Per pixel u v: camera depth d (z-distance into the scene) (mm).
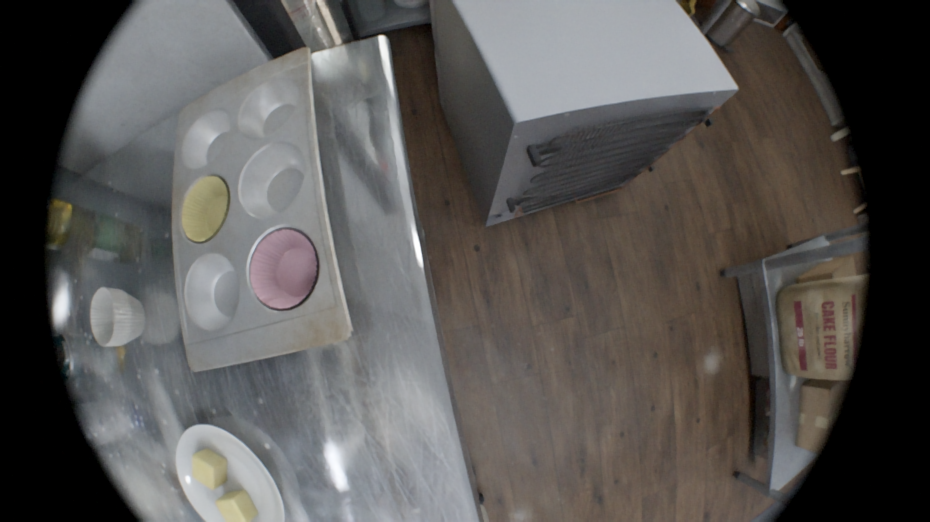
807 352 702
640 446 1075
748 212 1220
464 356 1146
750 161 1263
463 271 1192
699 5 1446
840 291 570
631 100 508
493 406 1117
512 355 1145
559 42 528
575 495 1050
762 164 1261
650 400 1105
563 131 579
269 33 341
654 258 1191
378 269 288
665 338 1142
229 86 286
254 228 259
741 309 1150
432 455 262
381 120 310
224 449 253
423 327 280
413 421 267
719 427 1069
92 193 311
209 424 264
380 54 325
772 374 855
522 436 1097
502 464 1080
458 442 266
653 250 1196
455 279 1188
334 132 309
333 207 297
